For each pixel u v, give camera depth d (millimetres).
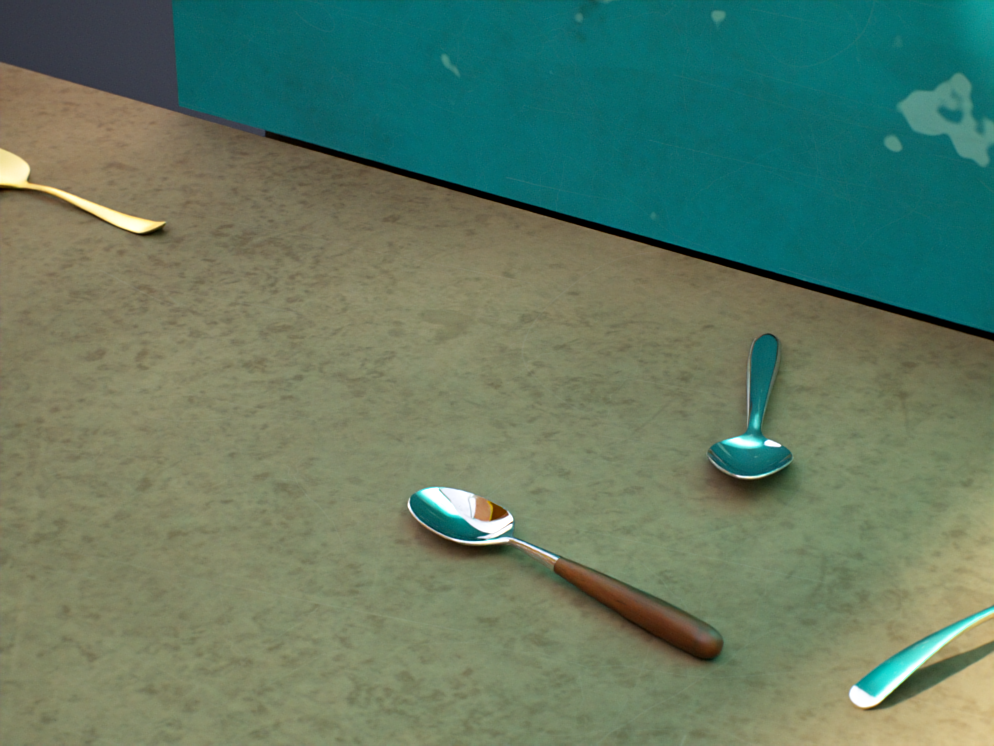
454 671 961
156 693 949
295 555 1031
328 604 1000
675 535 1043
